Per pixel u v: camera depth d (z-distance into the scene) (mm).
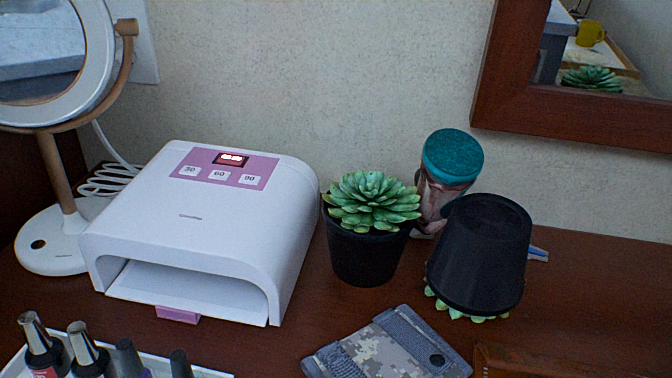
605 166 599
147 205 499
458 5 525
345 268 529
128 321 489
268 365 456
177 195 515
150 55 625
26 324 385
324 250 591
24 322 385
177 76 641
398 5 537
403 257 588
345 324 500
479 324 508
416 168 653
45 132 493
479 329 502
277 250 475
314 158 675
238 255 446
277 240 483
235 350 467
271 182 543
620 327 511
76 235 560
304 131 653
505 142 607
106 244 466
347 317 508
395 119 618
